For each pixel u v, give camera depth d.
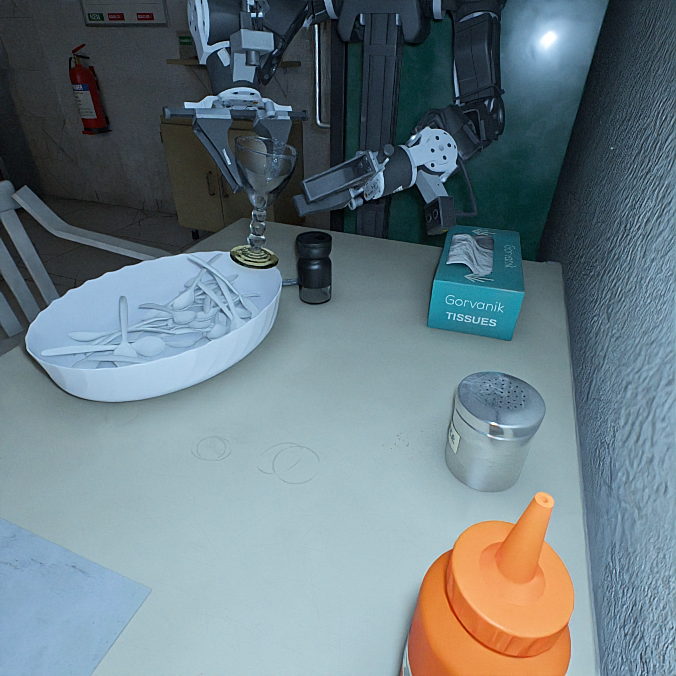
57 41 2.884
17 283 1.156
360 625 0.300
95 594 0.314
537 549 0.144
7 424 0.453
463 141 0.632
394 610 0.309
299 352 0.565
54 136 3.316
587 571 0.334
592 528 0.437
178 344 0.544
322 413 0.472
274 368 0.536
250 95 0.512
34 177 3.623
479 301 0.574
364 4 0.739
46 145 3.392
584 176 0.983
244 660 0.282
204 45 0.493
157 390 0.465
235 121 2.305
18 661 0.280
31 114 3.285
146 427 0.452
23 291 1.171
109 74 2.872
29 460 0.415
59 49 2.910
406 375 0.528
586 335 0.638
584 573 0.332
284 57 2.424
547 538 0.355
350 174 0.533
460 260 0.615
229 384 0.510
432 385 0.513
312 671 0.278
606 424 0.467
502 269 0.605
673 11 0.575
